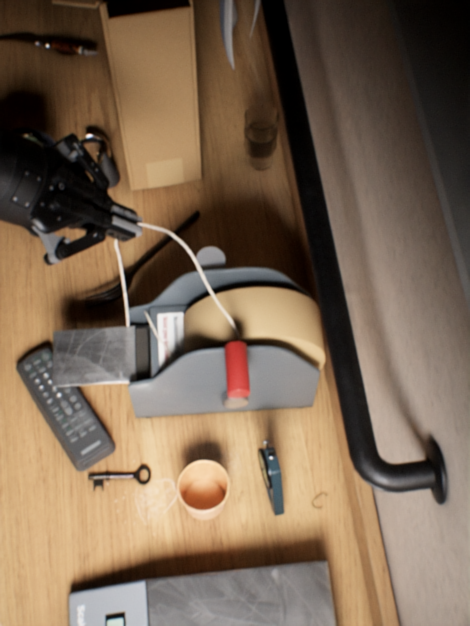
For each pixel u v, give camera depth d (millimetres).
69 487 1164
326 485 1167
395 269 860
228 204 1335
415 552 920
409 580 963
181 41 1092
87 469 1173
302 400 1178
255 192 1344
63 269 1290
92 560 1127
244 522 1147
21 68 1433
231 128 1389
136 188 1339
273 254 1302
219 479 1142
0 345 1242
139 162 1286
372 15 829
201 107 1405
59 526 1144
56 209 843
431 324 761
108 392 1216
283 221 1324
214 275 1070
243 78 1428
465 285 666
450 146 712
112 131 1386
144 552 1131
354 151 973
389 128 818
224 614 1029
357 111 936
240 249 1305
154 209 1331
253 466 1176
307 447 1187
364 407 805
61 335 1145
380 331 955
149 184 1336
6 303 1268
